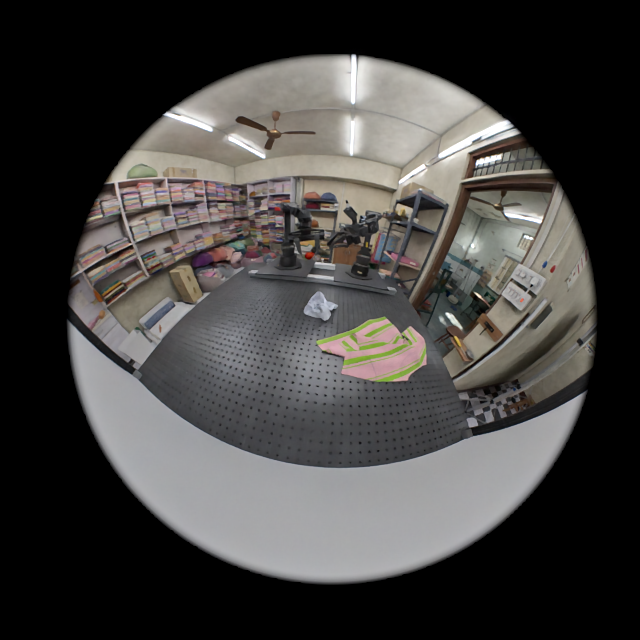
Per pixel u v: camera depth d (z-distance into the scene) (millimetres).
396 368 413
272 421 256
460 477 56
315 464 194
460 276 3084
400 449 223
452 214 786
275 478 106
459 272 3120
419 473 111
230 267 2384
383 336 531
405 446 227
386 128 648
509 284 346
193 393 239
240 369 342
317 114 533
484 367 652
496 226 1480
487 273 2056
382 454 217
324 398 325
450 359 800
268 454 193
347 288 817
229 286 694
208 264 2079
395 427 270
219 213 1817
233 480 66
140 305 876
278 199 2403
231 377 315
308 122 680
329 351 433
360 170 1842
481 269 2248
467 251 2662
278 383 337
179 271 1215
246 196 2309
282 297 658
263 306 585
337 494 84
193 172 795
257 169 1802
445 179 696
